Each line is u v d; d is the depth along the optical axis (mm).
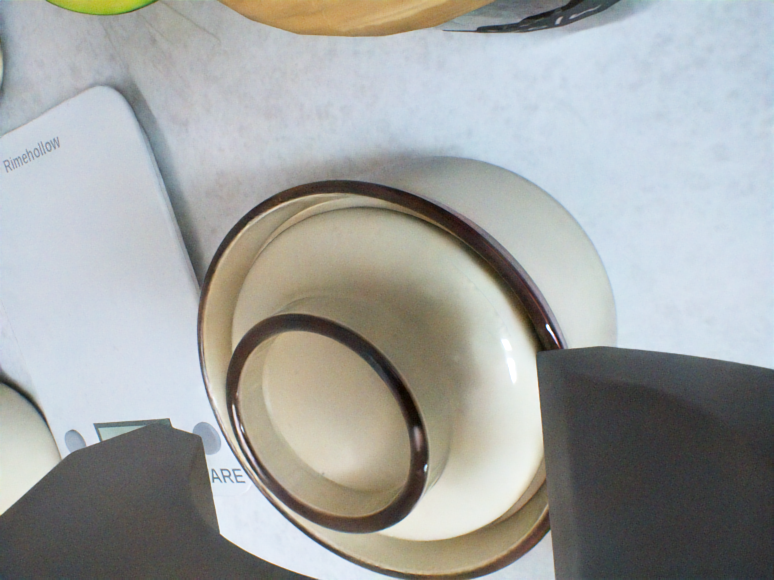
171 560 56
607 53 219
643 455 82
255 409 200
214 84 307
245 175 312
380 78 263
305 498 193
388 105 264
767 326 216
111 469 86
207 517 83
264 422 202
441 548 207
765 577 61
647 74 214
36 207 372
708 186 214
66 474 90
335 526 185
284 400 200
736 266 216
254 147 305
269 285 201
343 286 184
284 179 301
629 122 221
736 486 65
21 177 372
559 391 100
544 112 234
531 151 240
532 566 288
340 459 195
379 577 338
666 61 210
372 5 97
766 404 69
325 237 189
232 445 232
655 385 80
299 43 278
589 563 99
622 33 215
